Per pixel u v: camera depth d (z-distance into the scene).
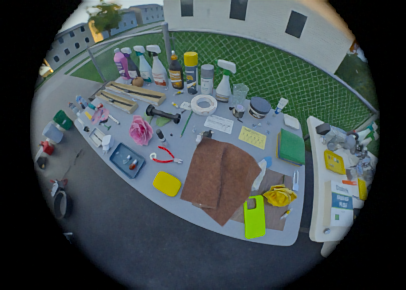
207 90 0.576
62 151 1.035
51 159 0.902
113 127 0.491
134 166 0.385
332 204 0.239
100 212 0.725
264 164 0.315
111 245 0.549
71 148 1.097
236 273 0.505
